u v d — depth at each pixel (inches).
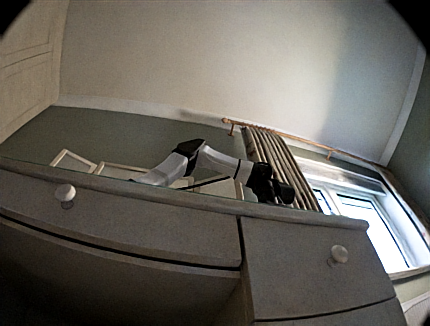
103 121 62.59
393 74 61.86
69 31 54.38
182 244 11.73
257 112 75.28
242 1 53.30
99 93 69.38
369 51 58.45
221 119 69.75
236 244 12.51
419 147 62.48
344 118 75.21
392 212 68.32
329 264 12.30
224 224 13.58
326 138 80.35
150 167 49.08
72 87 66.85
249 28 58.75
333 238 14.49
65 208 11.35
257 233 13.54
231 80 69.00
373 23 51.17
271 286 10.62
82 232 10.59
